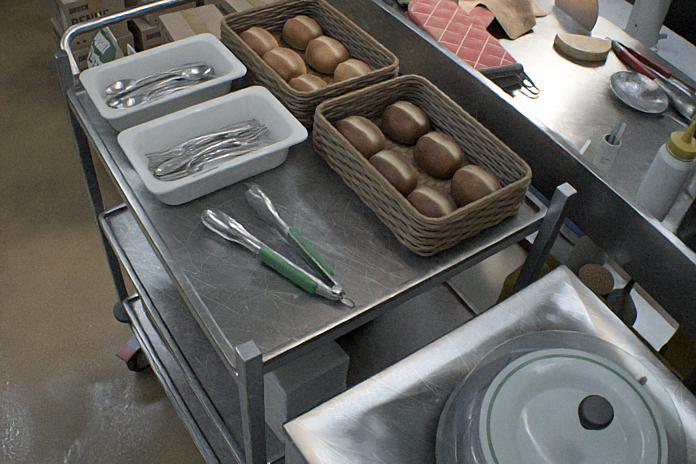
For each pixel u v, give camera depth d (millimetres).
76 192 2280
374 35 1431
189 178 951
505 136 1206
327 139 1047
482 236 997
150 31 2415
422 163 1066
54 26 2423
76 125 1242
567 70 1400
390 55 1173
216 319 872
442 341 916
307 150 1102
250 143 1051
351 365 1227
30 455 1633
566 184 969
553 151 1114
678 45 1747
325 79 1230
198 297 892
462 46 1345
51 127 2510
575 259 1777
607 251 1091
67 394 1765
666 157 1005
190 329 1258
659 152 1022
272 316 880
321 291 893
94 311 1956
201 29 2119
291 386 990
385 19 1372
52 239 2131
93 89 1083
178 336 1245
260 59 1138
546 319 950
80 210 2225
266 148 1002
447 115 1112
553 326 942
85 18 2228
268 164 1044
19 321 1910
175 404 1576
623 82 1371
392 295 900
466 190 1002
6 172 2330
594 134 1252
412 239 942
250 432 883
